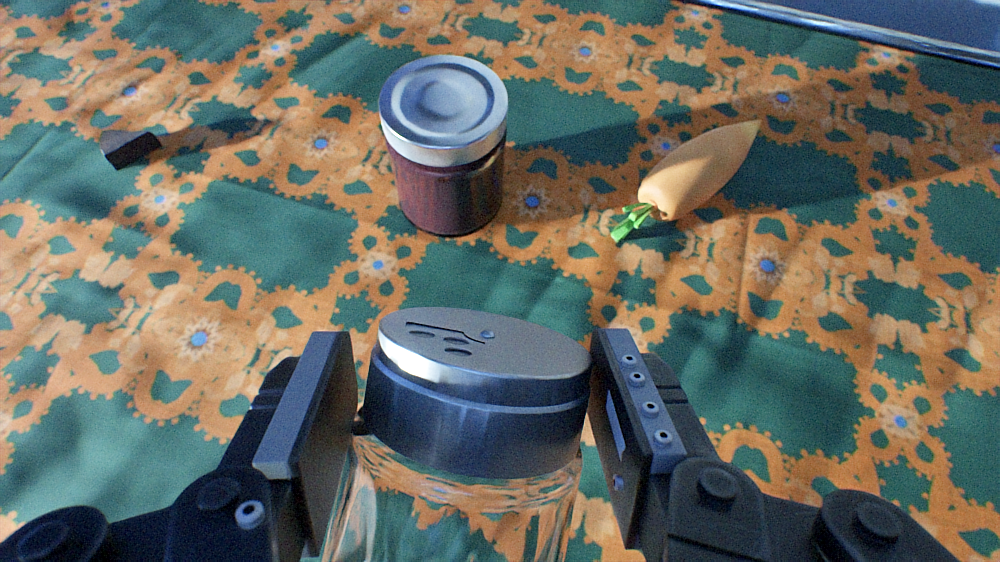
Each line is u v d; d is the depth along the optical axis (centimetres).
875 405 32.5
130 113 42.1
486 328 11.9
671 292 35.8
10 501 29.0
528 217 38.4
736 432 31.6
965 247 38.0
